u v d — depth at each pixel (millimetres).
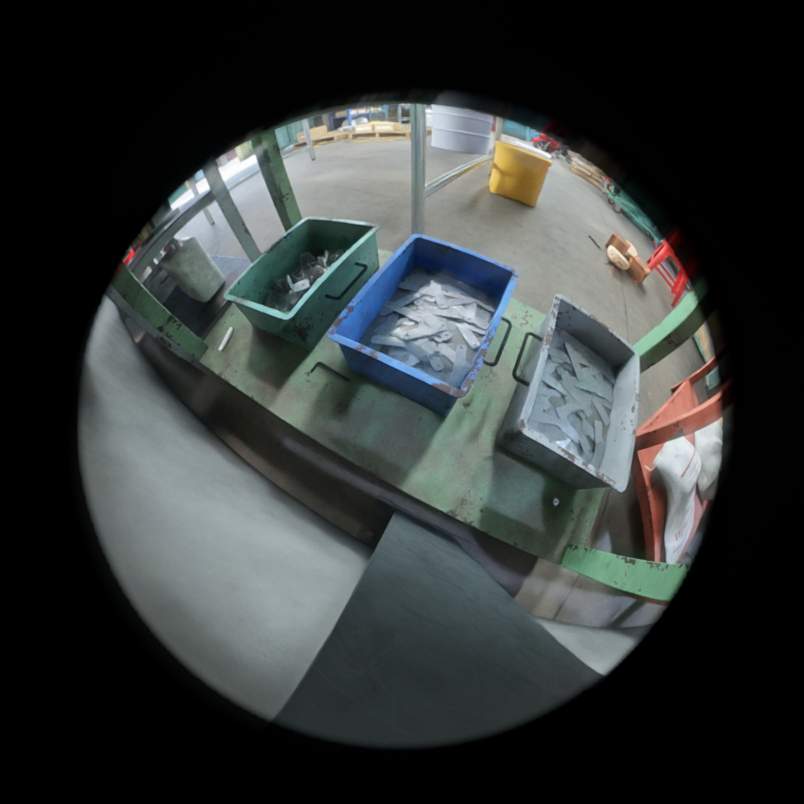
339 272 432
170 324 376
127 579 57
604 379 413
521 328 504
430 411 459
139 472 182
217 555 187
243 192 1218
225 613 122
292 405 471
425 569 182
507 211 893
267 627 139
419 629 83
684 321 193
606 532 518
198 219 1196
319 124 1574
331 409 466
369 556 467
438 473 430
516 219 872
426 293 469
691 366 658
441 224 841
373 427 455
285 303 502
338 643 54
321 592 246
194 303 638
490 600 162
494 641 90
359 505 573
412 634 77
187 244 408
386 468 435
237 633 110
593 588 475
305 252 527
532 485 417
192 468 321
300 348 505
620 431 341
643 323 711
